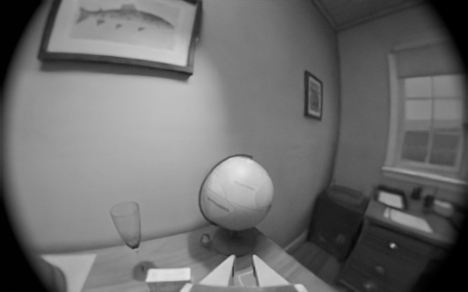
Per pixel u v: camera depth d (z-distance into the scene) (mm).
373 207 666
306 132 930
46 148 219
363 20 924
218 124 537
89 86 276
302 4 806
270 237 860
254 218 330
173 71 406
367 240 590
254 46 588
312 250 1099
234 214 316
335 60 1228
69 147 261
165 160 438
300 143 897
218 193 332
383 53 865
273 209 820
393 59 795
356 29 1027
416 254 343
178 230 484
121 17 274
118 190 354
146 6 306
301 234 1189
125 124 353
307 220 1204
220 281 79
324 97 1074
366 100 1088
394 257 433
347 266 657
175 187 466
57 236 228
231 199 319
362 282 540
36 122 195
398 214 530
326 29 1080
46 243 202
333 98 1215
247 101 602
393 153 883
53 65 201
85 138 288
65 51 208
